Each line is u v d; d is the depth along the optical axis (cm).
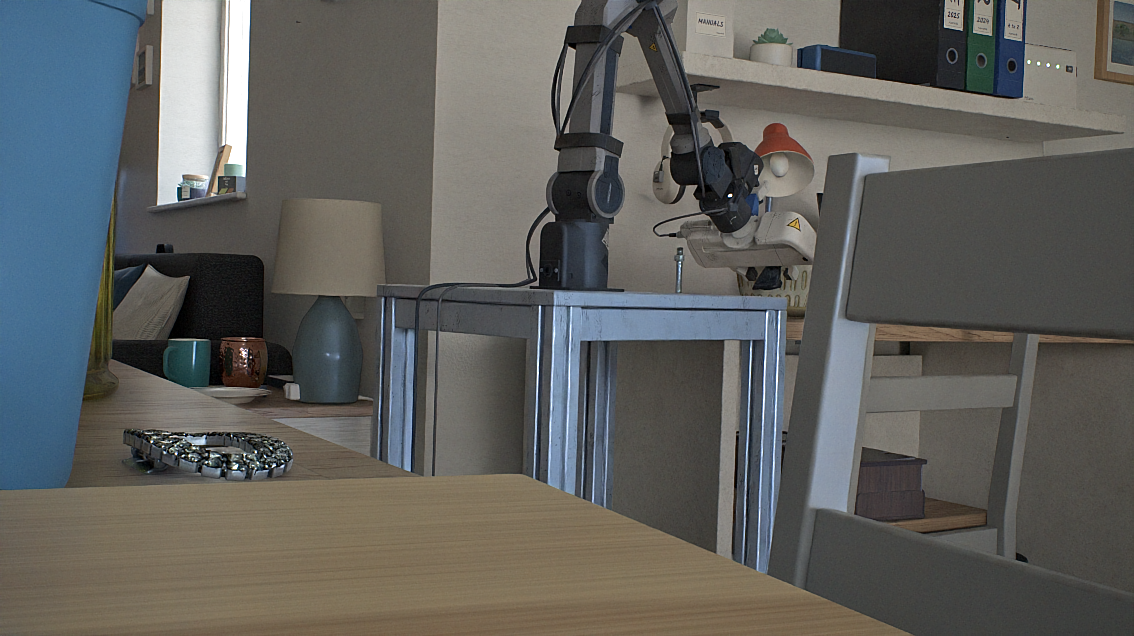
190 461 26.7
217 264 289.0
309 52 291.5
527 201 238.4
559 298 135.4
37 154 21.1
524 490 17.7
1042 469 251.2
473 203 232.8
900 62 258.2
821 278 69.1
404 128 240.8
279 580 12.0
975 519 195.5
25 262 21.1
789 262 184.3
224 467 26.9
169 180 434.0
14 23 20.4
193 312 289.1
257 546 13.5
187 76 435.7
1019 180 57.9
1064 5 309.8
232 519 14.9
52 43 21.1
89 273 22.6
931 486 276.7
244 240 336.6
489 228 234.6
